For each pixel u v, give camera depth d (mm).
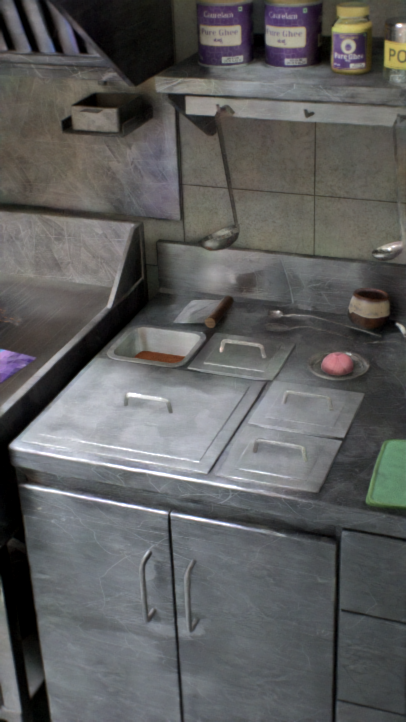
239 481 1763
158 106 2264
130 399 2002
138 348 2298
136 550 1888
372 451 1829
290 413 1936
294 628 1841
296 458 1804
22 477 1931
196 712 2022
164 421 1927
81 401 2002
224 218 2349
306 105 1879
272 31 1951
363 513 1681
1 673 2138
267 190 2284
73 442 1878
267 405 1968
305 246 2312
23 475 1928
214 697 1987
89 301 2397
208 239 2048
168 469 1802
